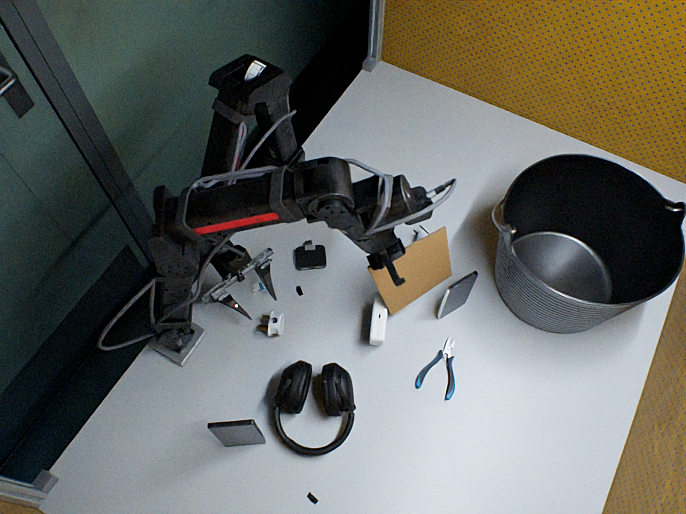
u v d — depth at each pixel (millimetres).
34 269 1555
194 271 820
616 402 1090
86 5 1323
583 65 1243
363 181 764
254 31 2023
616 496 969
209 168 997
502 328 1166
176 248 772
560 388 1104
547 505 1001
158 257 777
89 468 1033
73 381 1941
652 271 1070
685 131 1237
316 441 1057
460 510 998
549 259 1239
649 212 1090
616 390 1101
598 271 1224
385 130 1425
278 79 952
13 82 1167
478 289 1209
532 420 1074
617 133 1336
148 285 862
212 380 1114
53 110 1375
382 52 1523
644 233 1111
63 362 1859
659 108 1227
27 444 1837
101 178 1633
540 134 1419
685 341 1009
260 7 1988
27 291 1567
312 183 722
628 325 1168
